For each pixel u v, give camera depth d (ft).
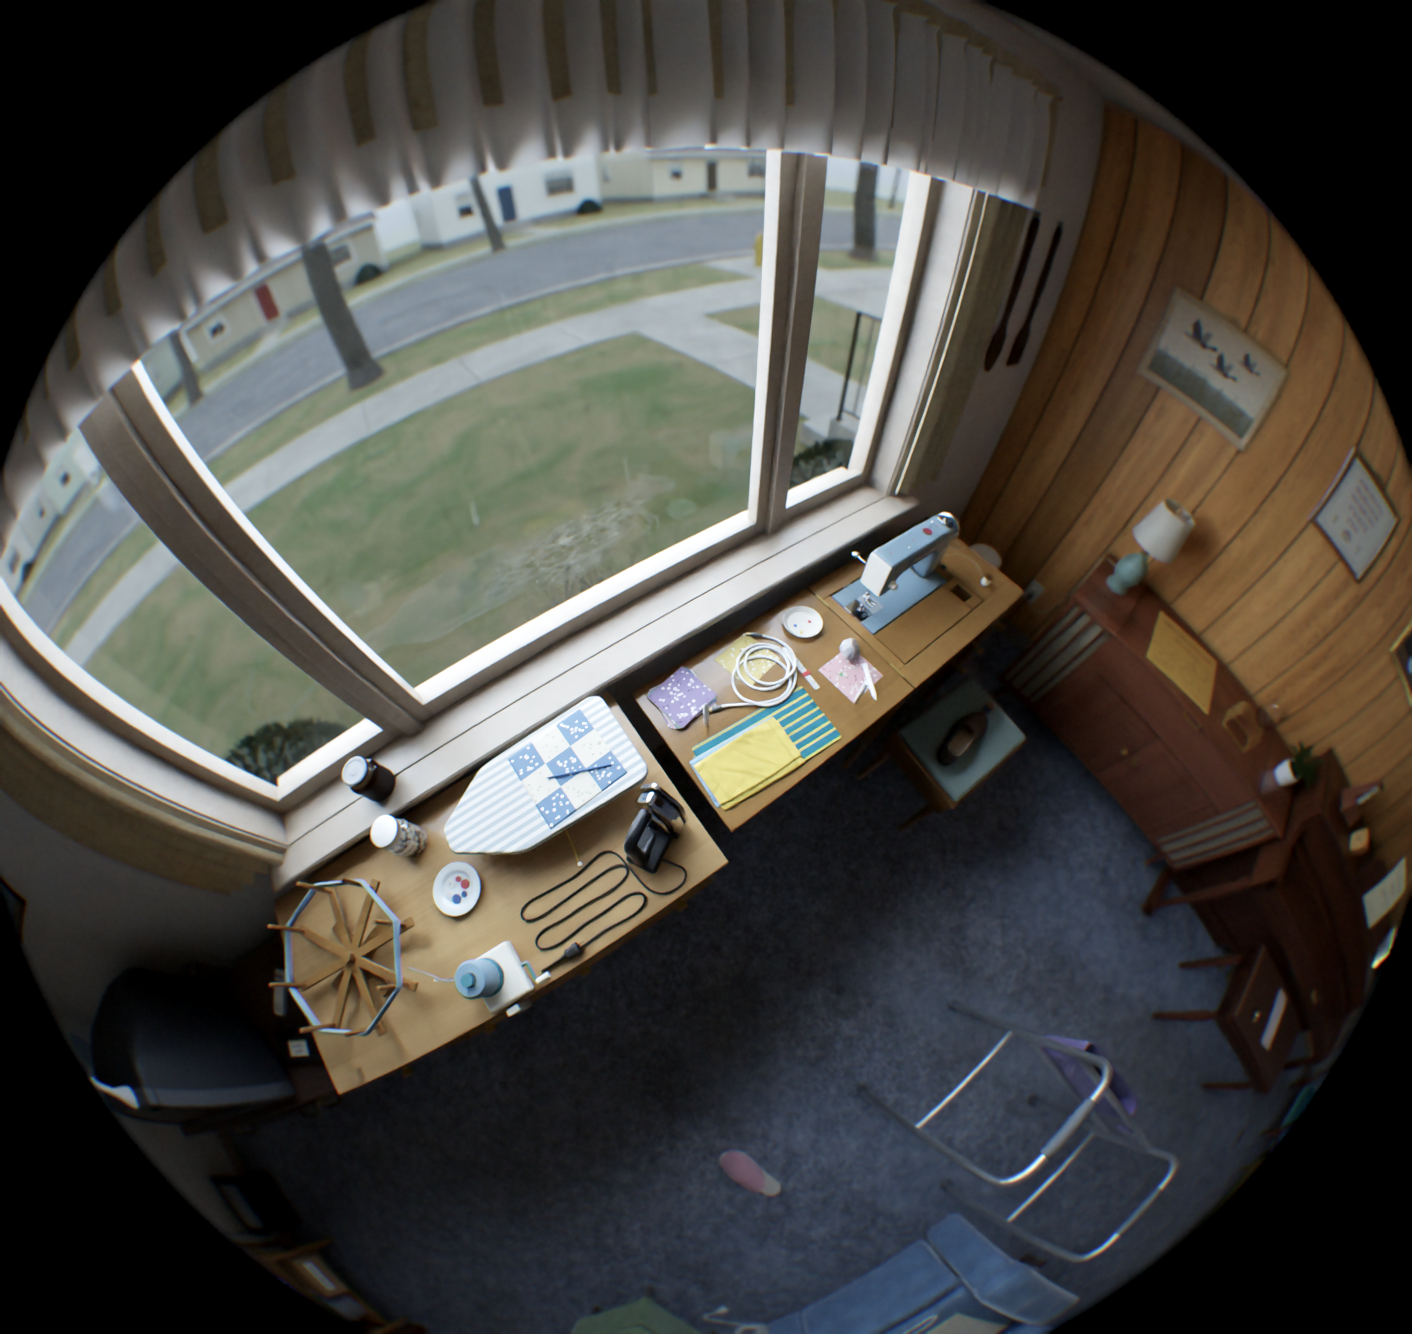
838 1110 3.814
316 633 2.210
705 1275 2.700
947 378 3.298
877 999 4.441
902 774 5.838
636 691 3.736
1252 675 3.503
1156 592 4.395
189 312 0.576
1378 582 1.406
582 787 2.992
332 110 0.351
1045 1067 3.743
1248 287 1.434
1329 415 1.336
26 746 0.643
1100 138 1.506
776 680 3.757
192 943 2.516
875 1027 4.278
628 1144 3.669
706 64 0.711
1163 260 2.141
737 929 4.932
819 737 3.473
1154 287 2.453
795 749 3.398
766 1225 3.091
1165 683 3.710
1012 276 2.862
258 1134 2.877
